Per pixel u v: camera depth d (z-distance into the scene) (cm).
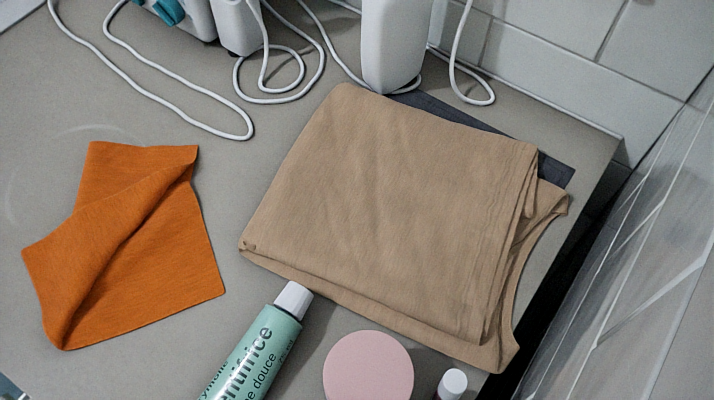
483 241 47.9
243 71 59.7
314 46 61.5
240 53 59.4
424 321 44.9
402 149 52.6
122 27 62.7
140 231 48.9
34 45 61.3
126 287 47.5
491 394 66.3
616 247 39.4
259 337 42.5
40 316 46.4
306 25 63.1
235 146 54.9
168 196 51.2
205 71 59.7
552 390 31.8
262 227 47.8
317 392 43.5
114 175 52.0
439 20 58.5
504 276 47.5
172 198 51.2
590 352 28.3
